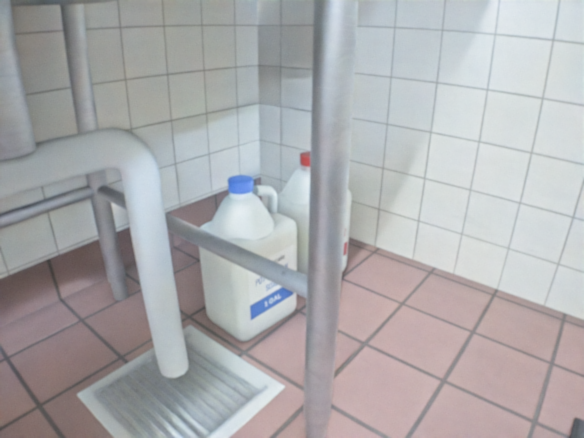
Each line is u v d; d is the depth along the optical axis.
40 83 0.690
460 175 0.871
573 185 0.730
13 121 0.322
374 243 1.077
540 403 0.604
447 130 0.855
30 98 0.683
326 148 0.370
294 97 1.078
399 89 0.891
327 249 0.414
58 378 0.635
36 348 0.694
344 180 0.389
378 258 1.022
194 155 1.035
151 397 0.612
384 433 0.567
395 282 0.926
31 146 0.345
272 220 0.714
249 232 0.668
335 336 0.476
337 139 0.367
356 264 0.995
